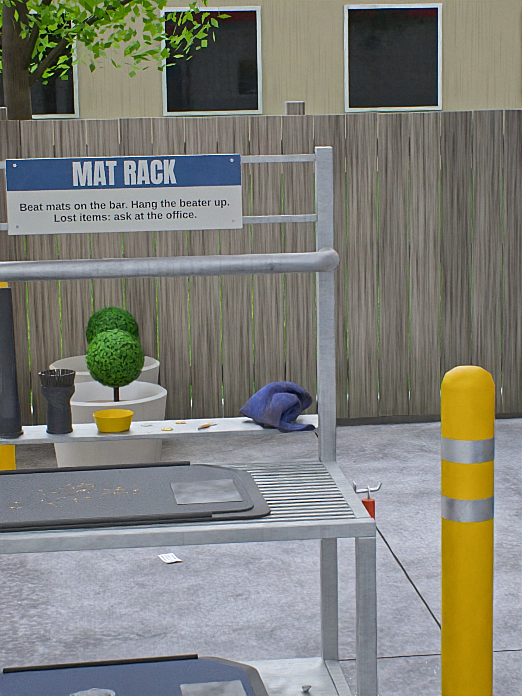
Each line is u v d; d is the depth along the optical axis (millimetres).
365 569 3152
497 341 7951
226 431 3629
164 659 3644
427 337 7910
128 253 7693
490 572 3564
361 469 7172
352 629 5139
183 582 5640
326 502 3283
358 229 7789
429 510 6493
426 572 5701
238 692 3438
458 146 7772
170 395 7828
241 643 5032
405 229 7812
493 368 7972
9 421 3612
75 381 7254
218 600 5443
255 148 7673
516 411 8018
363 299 7848
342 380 7903
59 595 5526
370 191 7765
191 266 3402
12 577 5733
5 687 3495
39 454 7567
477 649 3571
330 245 3548
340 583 5597
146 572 5760
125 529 3117
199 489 3350
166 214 3511
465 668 3577
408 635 5076
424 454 7427
